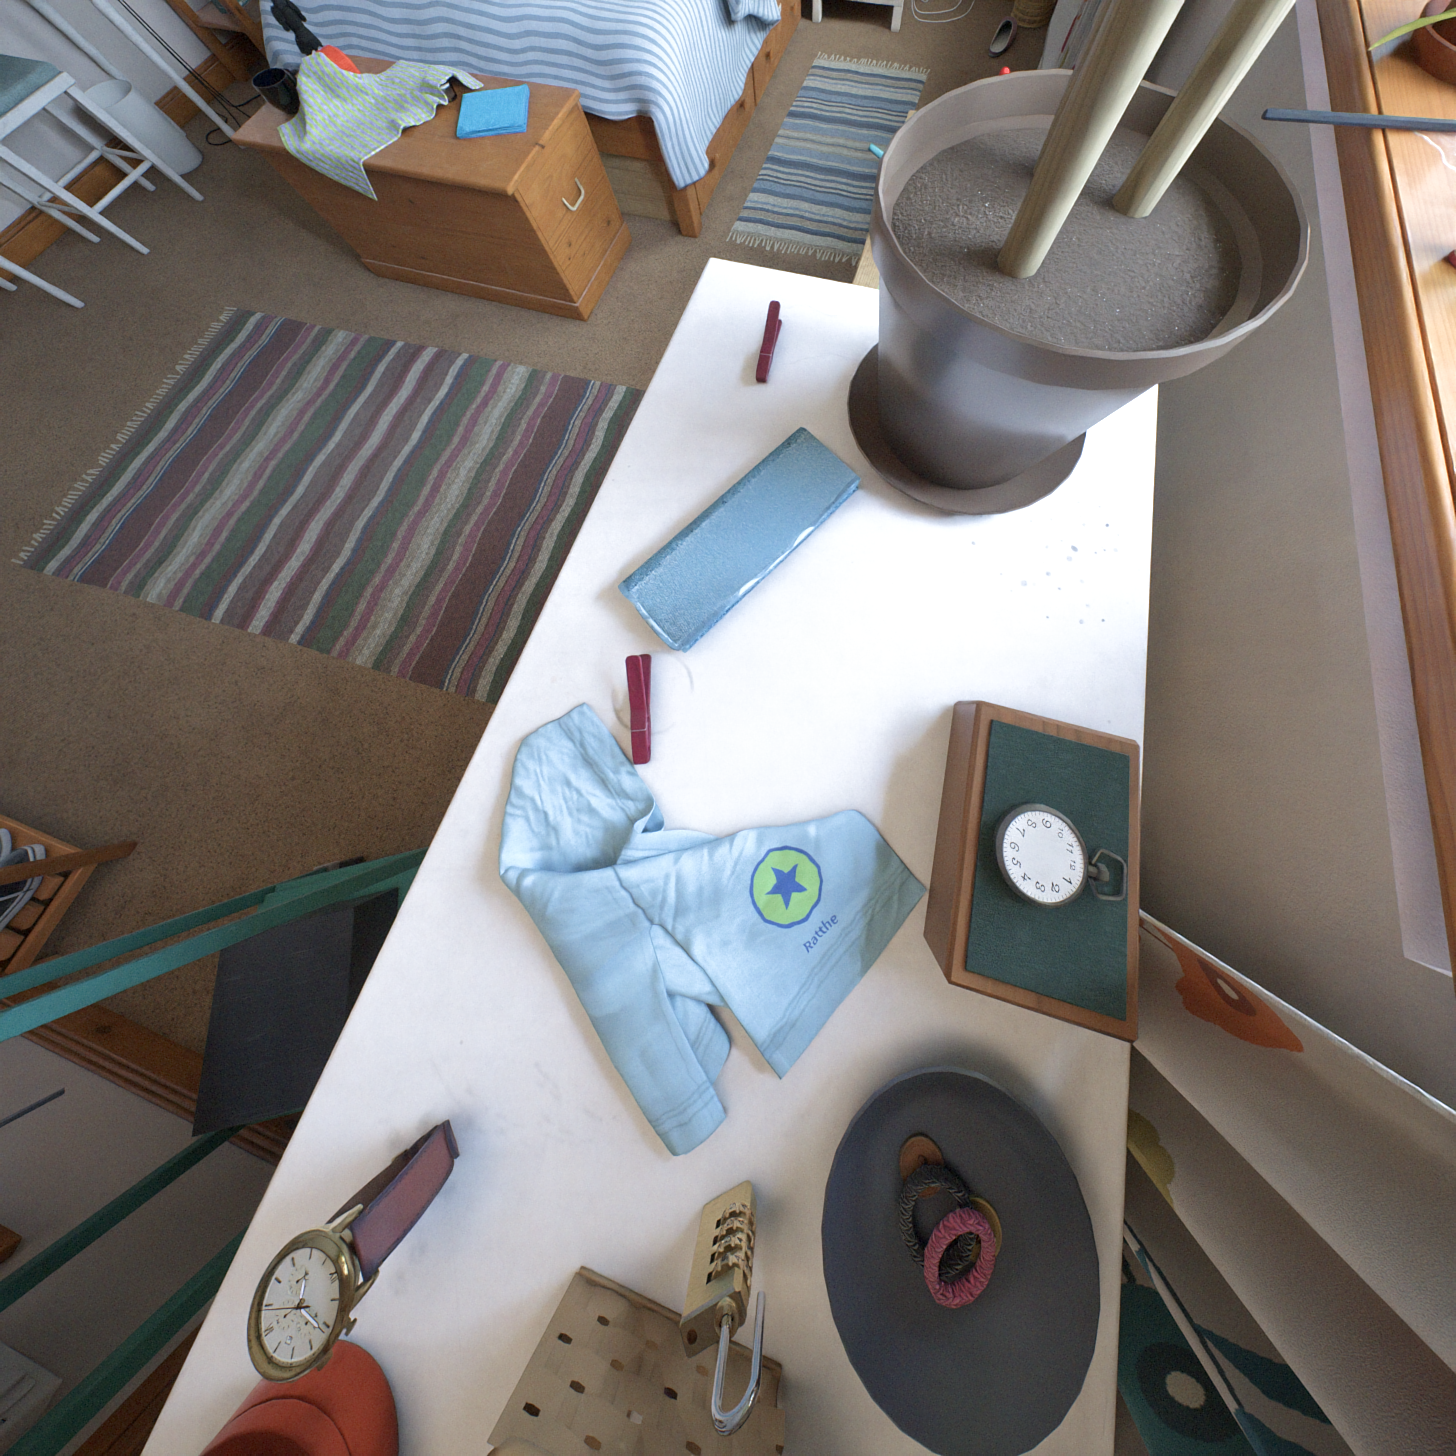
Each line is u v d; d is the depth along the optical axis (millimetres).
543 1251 247
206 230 1940
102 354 1727
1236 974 226
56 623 1377
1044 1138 237
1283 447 407
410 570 1396
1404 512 295
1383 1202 176
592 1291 237
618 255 1783
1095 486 387
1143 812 453
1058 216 205
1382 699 294
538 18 1353
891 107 2073
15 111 1553
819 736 329
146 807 1201
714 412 423
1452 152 380
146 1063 979
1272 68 563
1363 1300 188
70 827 1190
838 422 416
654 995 268
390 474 1510
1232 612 414
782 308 463
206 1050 778
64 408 1647
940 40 2241
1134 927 246
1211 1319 214
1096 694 332
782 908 290
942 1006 276
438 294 1778
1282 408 419
